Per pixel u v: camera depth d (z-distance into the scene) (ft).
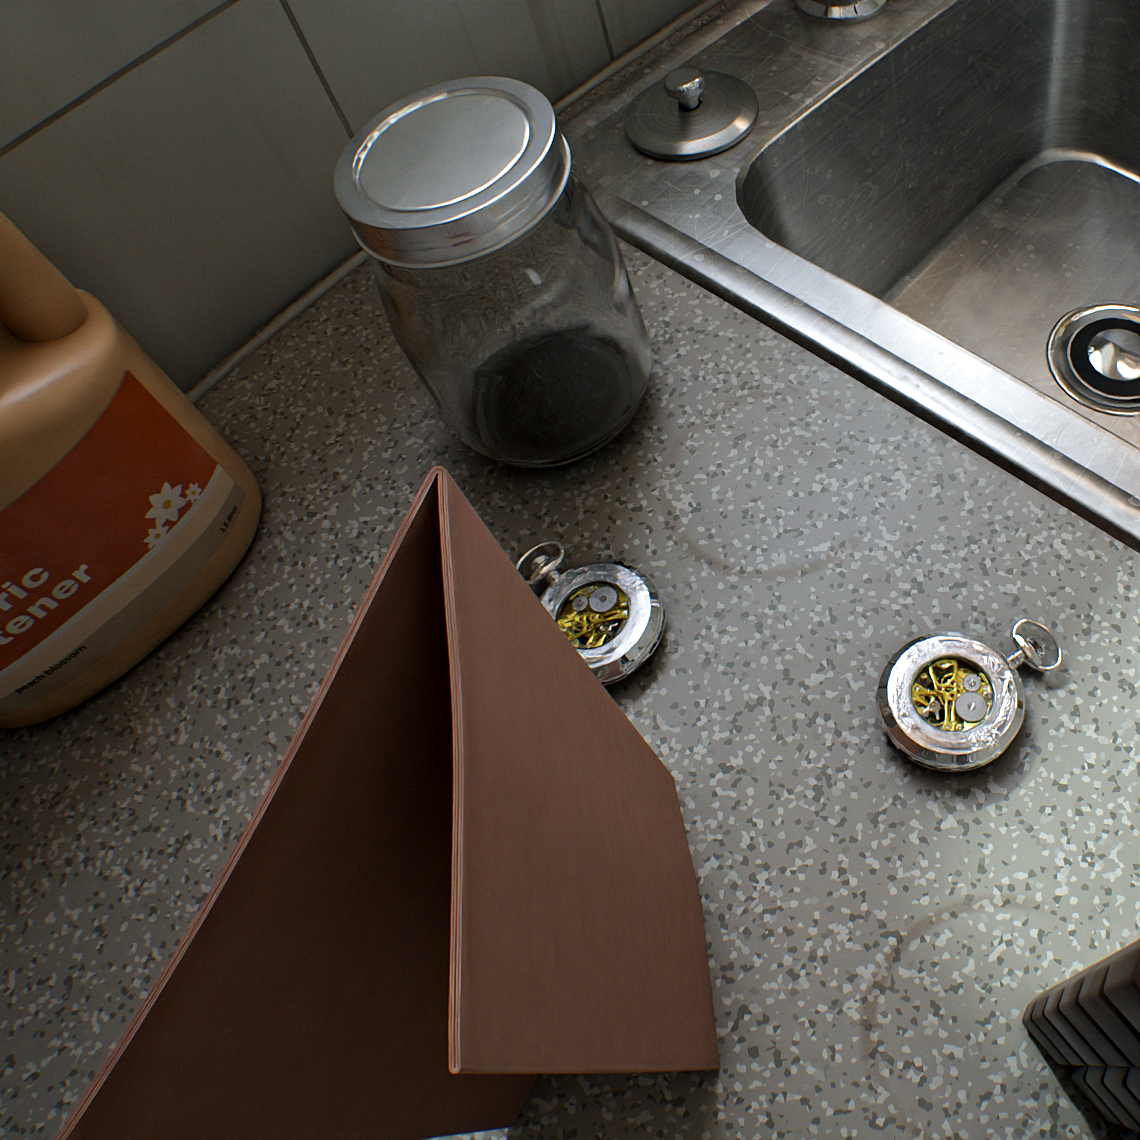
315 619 1.201
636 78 1.718
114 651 1.122
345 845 0.522
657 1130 0.884
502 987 0.453
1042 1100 0.882
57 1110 0.895
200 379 1.427
